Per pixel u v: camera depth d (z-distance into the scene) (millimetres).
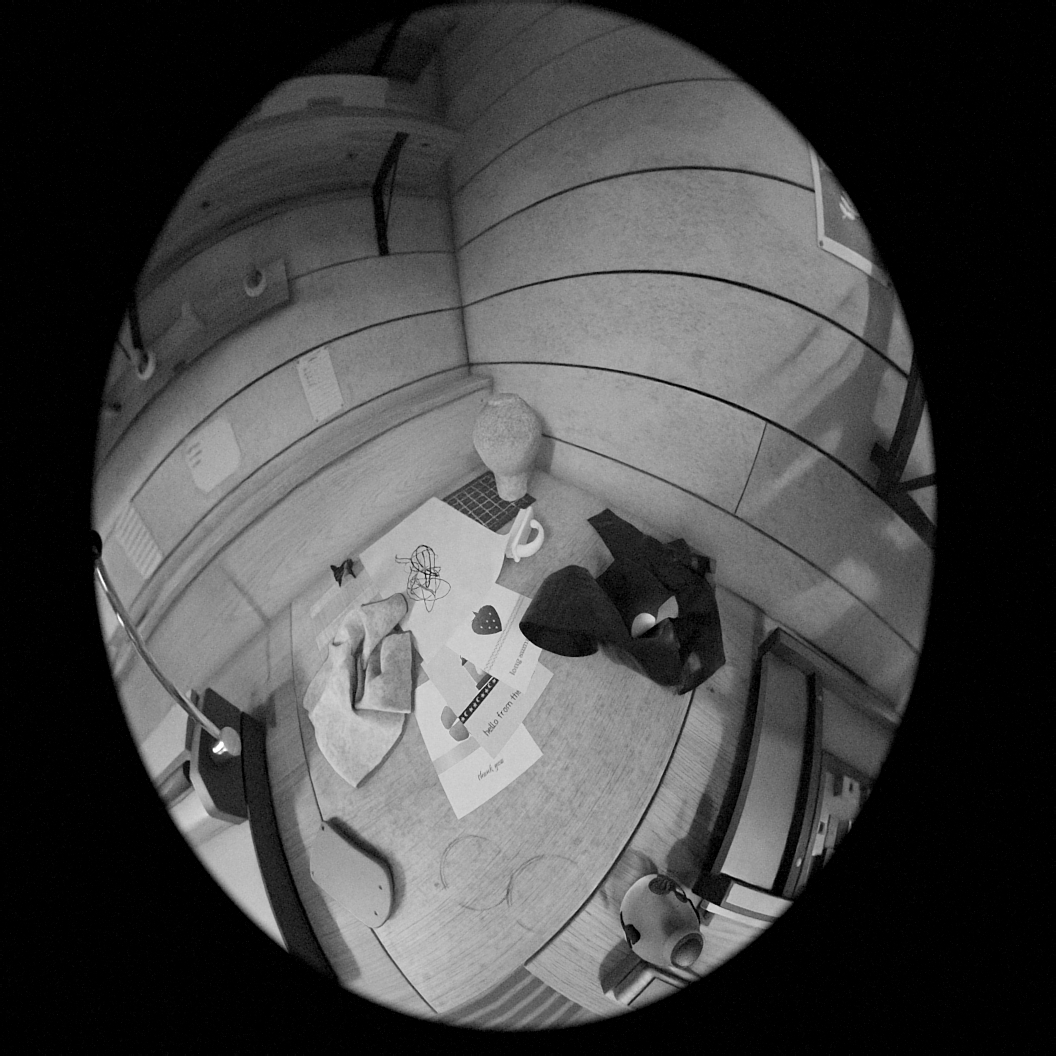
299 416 316
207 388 137
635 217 172
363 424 402
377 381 423
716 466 256
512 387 510
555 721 197
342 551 394
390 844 100
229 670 179
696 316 192
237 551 212
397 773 157
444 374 542
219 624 181
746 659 203
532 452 402
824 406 93
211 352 122
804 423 125
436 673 243
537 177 210
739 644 223
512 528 384
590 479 461
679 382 253
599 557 349
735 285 137
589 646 224
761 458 194
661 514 364
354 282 295
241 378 193
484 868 95
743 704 164
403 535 436
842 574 101
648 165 112
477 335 508
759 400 171
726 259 123
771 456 180
